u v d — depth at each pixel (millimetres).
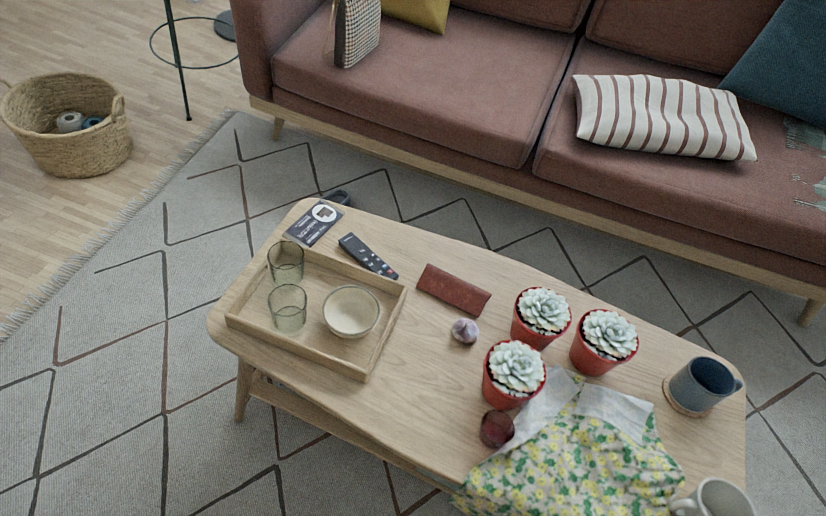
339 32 1681
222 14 2638
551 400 1114
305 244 1306
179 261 1754
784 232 1522
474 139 1672
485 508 1024
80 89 2021
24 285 1663
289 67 1774
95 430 1416
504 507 1005
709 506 1020
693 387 1087
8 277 1676
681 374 1117
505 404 1060
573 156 1617
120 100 1913
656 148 1608
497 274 1315
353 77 1753
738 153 1584
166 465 1377
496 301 1266
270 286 1229
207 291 1694
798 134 1724
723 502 994
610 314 1133
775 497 1476
